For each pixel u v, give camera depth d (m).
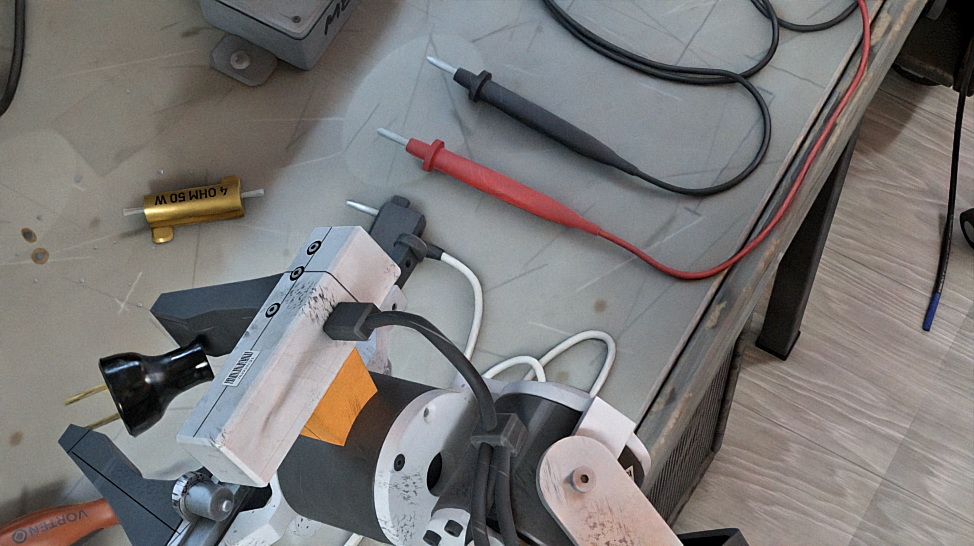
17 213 0.971
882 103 1.898
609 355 0.921
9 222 0.969
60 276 0.954
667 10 1.011
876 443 1.741
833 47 0.998
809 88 0.987
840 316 1.798
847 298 1.806
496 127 0.983
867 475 1.728
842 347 1.784
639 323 0.932
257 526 0.632
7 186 0.978
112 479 0.664
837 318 1.797
